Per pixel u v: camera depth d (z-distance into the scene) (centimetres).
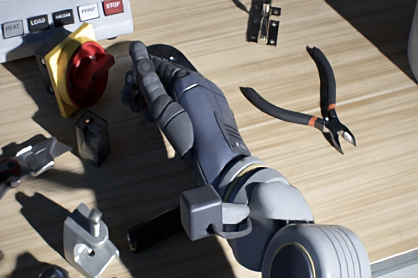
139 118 73.7
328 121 73.6
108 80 77.1
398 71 78.3
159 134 72.4
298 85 76.8
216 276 62.2
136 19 83.4
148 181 68.7
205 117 57.6
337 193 67.8
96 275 61.2
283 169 69.6
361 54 79.9
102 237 59.7
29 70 78.1
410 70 78.4
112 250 62.9
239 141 58.3
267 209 51.1
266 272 50.2
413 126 73.2
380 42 81.2
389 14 84.3
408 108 74.8
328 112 73.7
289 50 80.2
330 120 73.4
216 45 80.6
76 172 69.3
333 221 65.8
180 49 80.2
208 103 58.6
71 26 78.0
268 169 54.3
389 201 67.3
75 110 73.9
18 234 64.8
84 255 63.0
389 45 80.9
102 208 66.7
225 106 61.0
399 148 71.3
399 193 67.8
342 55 79.8
